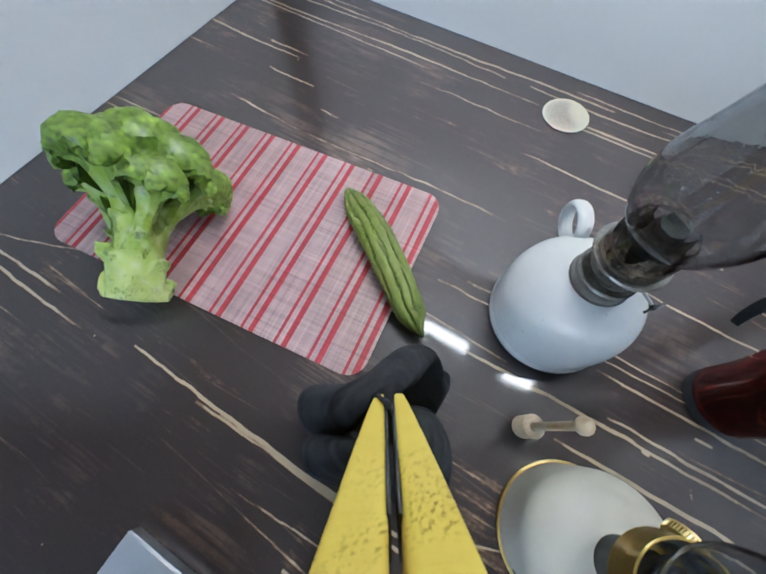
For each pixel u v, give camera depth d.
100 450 0.307
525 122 0.463
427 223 0.399
